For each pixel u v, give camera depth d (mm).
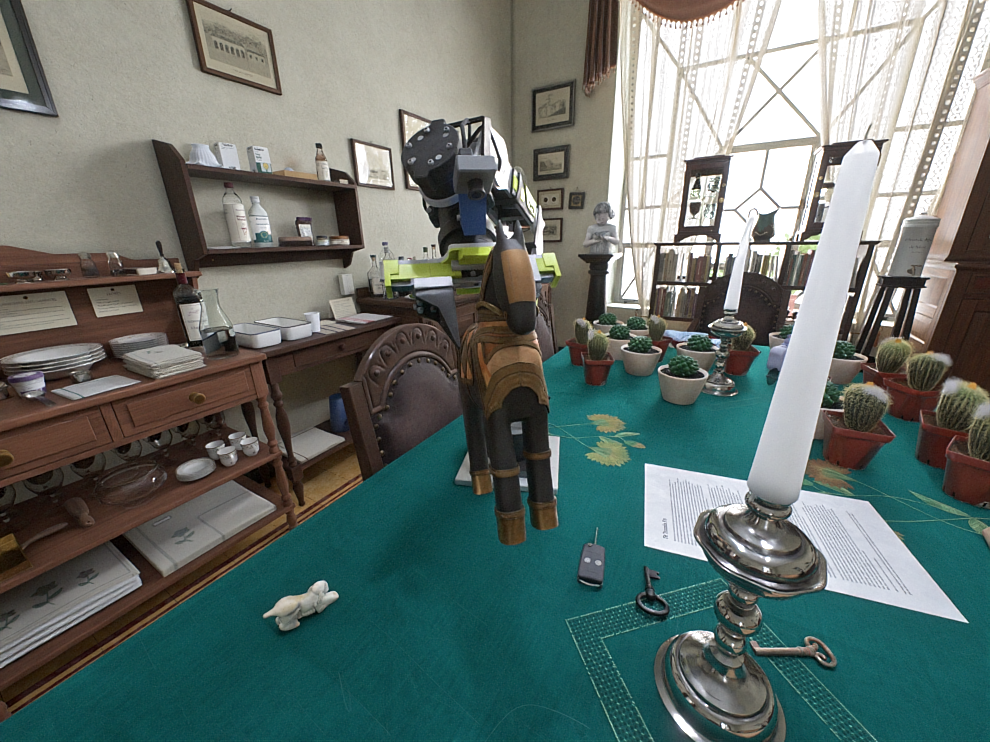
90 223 1288
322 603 454
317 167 1867
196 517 1480
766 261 2478
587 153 3266
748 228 935
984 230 2025
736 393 1054
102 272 1308
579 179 3363
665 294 2855
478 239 388
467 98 2910
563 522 594
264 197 1762
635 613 446
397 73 2305
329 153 2006
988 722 335
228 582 492
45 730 341
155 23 1347
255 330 1680
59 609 1060
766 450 271
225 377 1283
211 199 1582
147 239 1425
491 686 376
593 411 973
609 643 414
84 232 1279
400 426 845
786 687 368
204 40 1466
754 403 998
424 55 2468
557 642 416
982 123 2002
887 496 633
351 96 2064
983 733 327
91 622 1093
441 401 964
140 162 1373
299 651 412
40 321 1196
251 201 1635
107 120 1283
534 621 440
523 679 381
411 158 364
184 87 1447
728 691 333
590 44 2891
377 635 428
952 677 371
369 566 520
